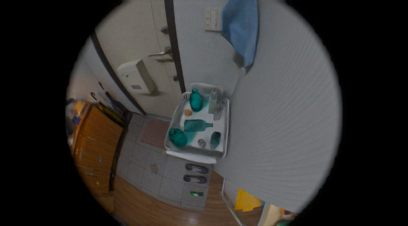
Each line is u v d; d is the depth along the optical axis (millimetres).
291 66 90
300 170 53
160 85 736
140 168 899
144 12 192
